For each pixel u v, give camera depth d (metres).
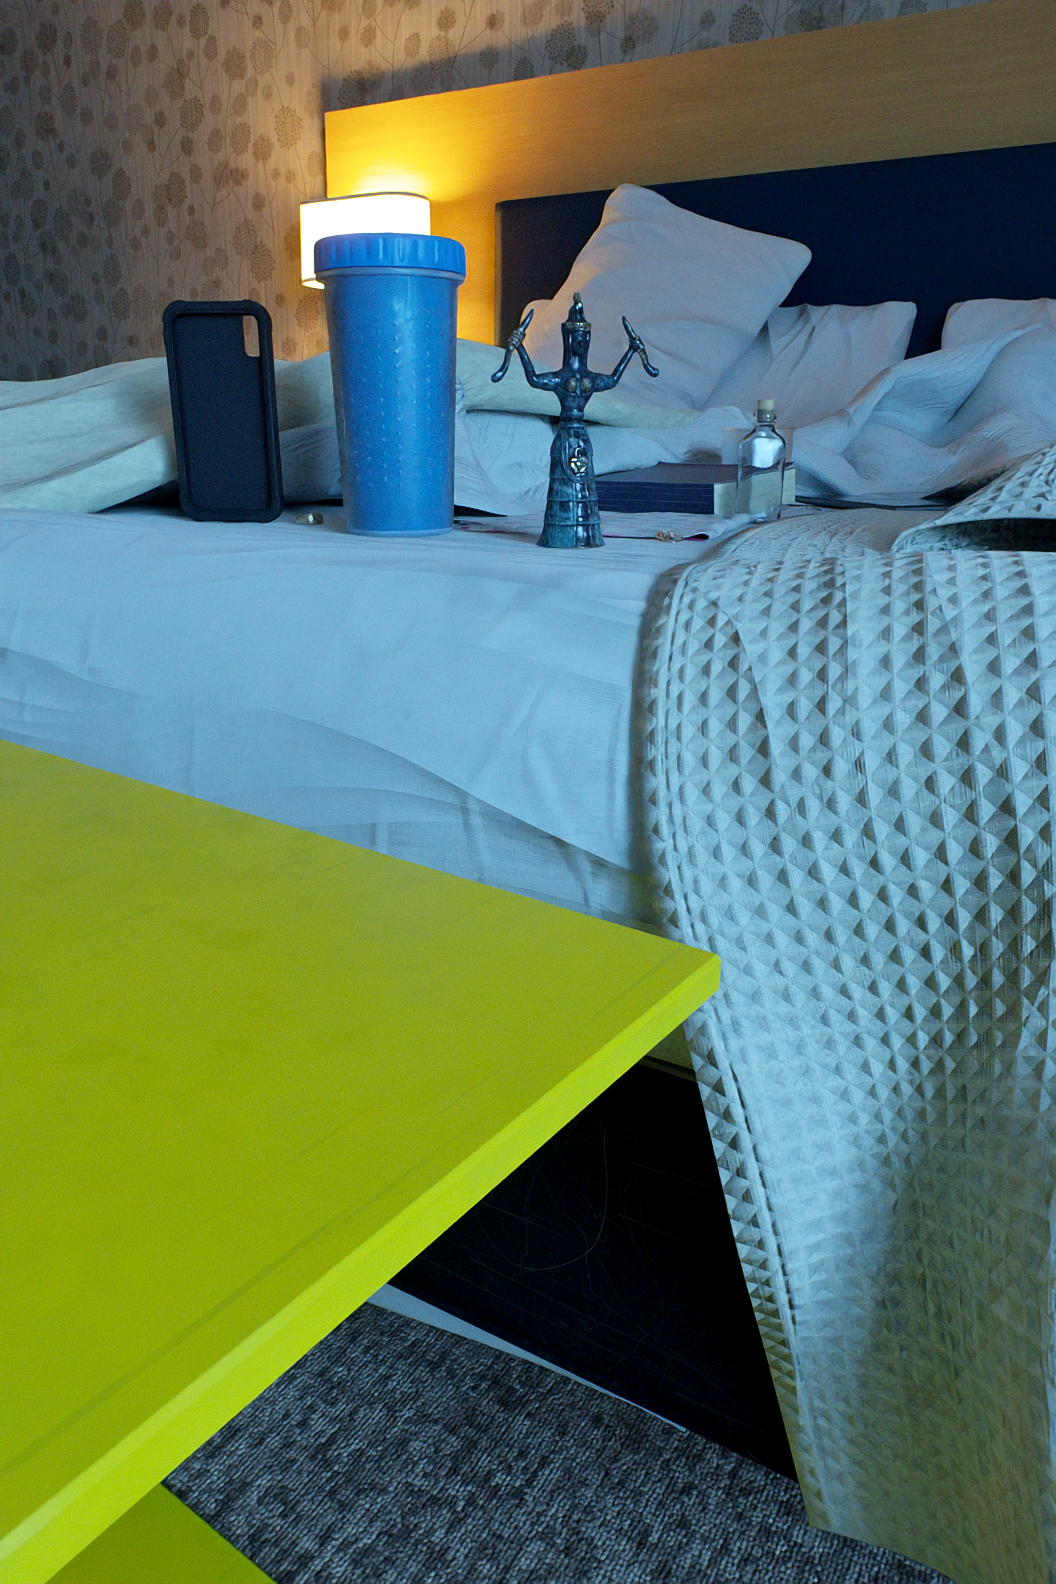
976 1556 0.461
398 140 2.763
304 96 2.926
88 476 0.816
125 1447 0.150
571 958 0.294
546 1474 0.735
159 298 3.364
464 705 0.488
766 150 2.330
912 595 0.412
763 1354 0.532
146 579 0.611
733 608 0.449
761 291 2.216
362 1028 0.257
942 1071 0.412
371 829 0.520
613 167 2.505
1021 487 0.597
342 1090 0.232
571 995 0.274
